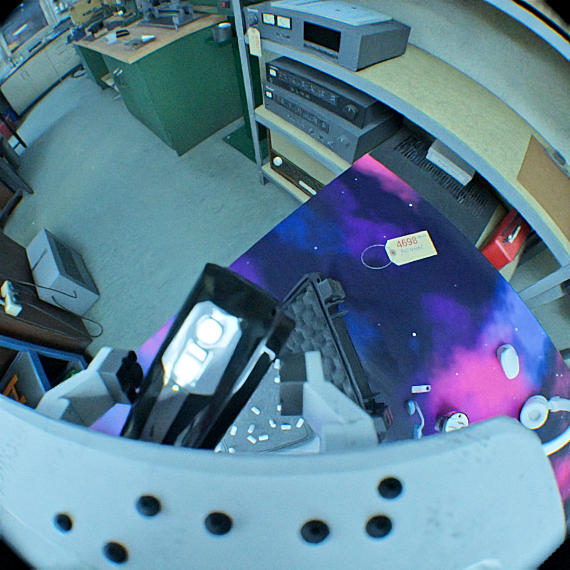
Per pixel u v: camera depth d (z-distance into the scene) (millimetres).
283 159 1241
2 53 1184
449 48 567
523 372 438
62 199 1569
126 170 1599
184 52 1022
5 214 1606
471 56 529
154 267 1357
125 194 1529
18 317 724
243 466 50
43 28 1565
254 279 526
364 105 697
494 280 510
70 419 67
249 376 87
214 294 84
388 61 589
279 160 1250
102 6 1305
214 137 1645
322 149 943
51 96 2332
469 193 739
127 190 1538
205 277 88
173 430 80
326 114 817
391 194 582
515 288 1061
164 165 1586
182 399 78
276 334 89
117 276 1349
